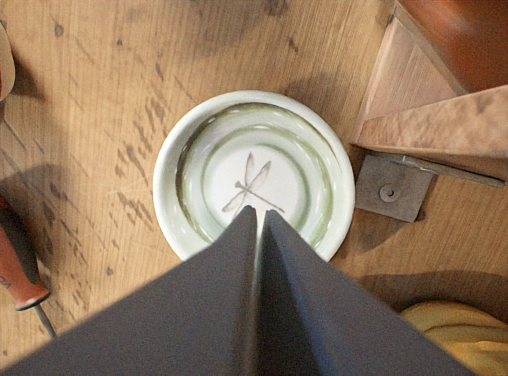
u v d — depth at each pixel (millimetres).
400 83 115
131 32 135
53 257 170
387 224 141
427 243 141
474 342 118
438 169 90
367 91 122
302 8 124
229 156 134
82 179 156
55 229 165
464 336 120
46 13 137
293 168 131
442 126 57
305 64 129
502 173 67
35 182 160
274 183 134
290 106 111
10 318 185
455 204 135
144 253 162
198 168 136
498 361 113
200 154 133
